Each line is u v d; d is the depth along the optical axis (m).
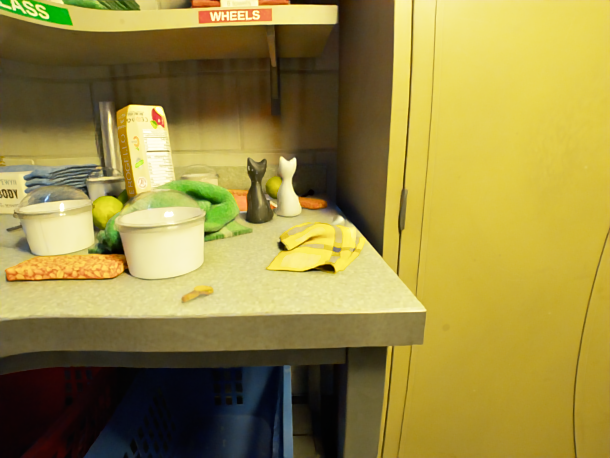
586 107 0.446
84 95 0.847
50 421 0.974
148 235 0.320
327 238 0.421
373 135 0.529
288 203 0.607
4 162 0.839
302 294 0.298
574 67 0.432
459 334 0.529
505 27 0.416
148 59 0.790
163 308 0.277
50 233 0.401
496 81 0.433
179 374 0.948
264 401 0.973
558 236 0.492
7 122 0.860
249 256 0.401
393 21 0.414
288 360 0.316
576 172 0.468
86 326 0.264
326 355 0.316
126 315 0.267
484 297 0.514
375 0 0.490
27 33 0.626
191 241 0.346
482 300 0.515
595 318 0.529
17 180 0.661
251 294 0.300
